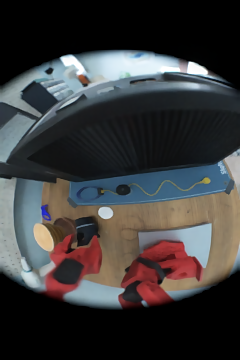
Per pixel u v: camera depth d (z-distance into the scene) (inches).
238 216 4.24
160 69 35.11
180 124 2.45
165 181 7.79
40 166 5.09
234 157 27.73
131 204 8.16
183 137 3.22
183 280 3.23
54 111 7.27
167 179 7.79
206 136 3.00
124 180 9.03
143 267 3.02
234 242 3.33
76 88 24.08
